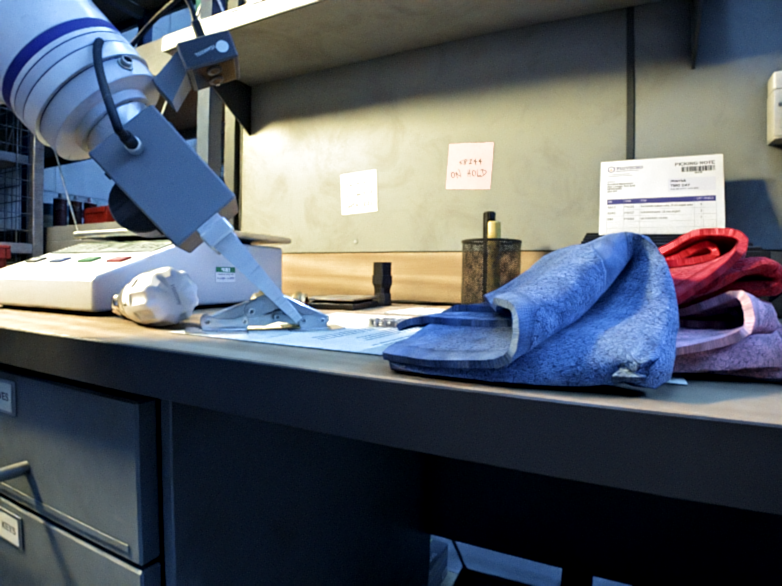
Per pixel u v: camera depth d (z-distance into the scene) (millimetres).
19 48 292
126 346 291
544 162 711
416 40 769
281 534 449
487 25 716
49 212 1923
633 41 648
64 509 371
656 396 179
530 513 717
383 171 836
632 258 223
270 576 435
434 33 745
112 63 315
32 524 397
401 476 703
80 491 359
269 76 919
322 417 224
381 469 641
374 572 631
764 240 586
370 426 212
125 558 343
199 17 1171
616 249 214
